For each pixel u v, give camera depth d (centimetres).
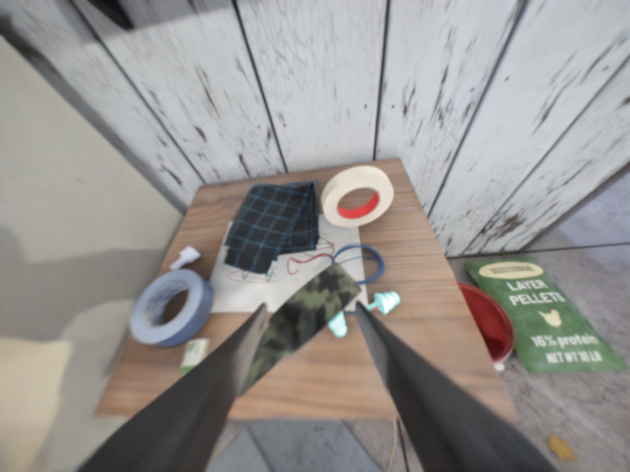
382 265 35.6
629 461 57.1
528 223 78.6
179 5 32.3
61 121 37.9
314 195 46.7
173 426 6.1
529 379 70.0
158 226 56.3
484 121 47.5
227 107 44.2
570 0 32.5
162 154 53.2
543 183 62.7
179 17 33.3
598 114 46.5
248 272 40.1
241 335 11.4
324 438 68.7
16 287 30.6
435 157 55.0
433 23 34.4
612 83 41.7
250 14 33.2
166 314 37.7
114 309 43.4
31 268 32.3
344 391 27.2
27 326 31.3
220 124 47.1
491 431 5.8
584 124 48.3
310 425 71.1
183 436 5.9
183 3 32.1
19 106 32.9
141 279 49.9
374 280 35.2
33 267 32.5
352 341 30.4
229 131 48.4
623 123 48.2
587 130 49.5
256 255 41.0
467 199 67.8
